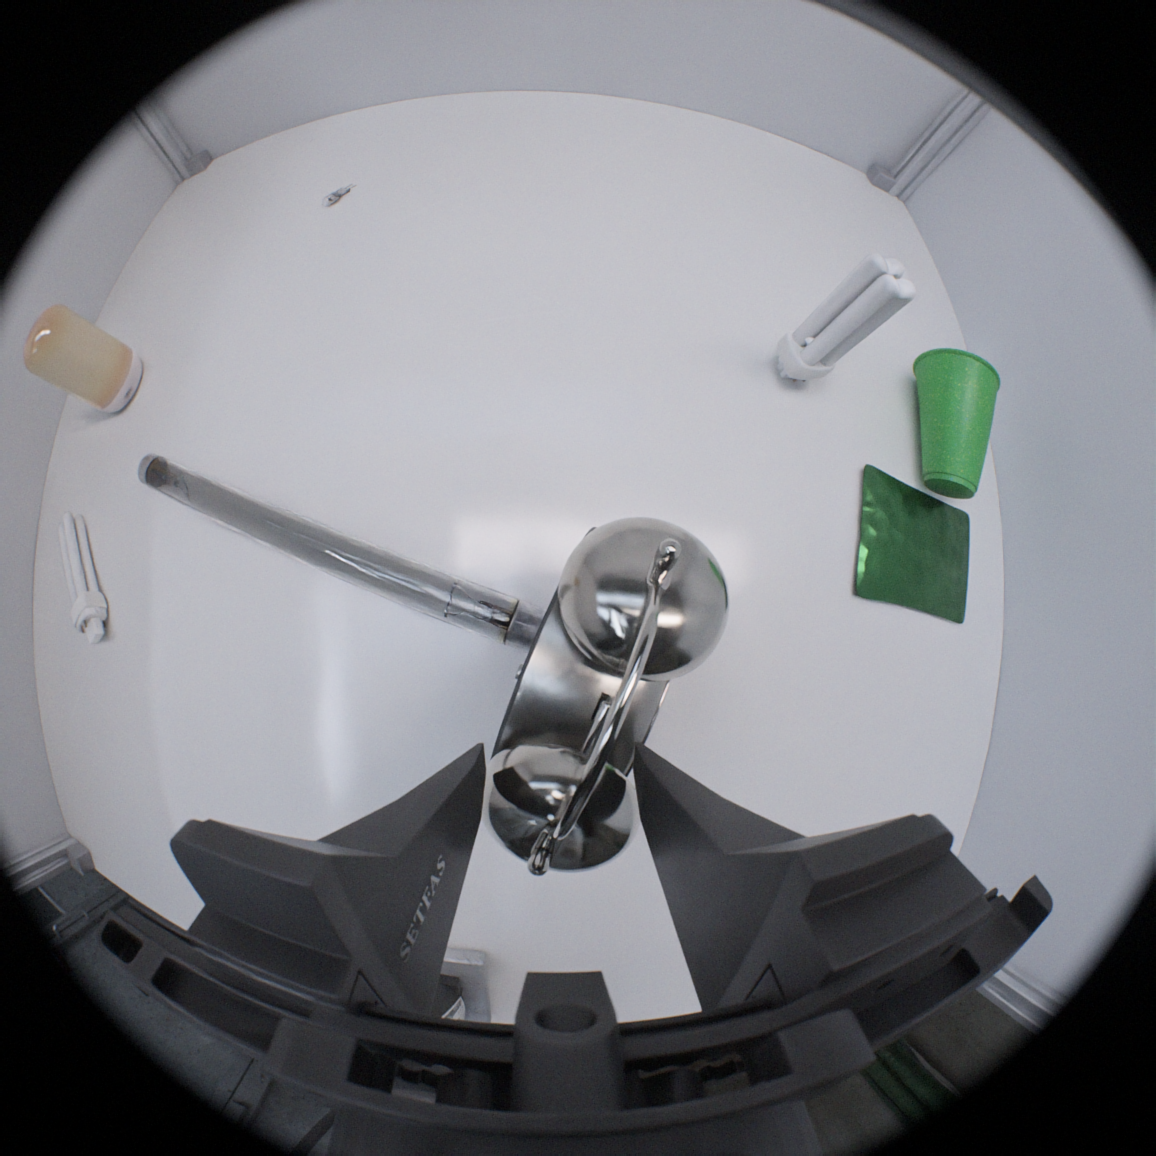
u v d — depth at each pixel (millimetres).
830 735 259
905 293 146
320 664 234
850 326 184
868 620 266
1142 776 88
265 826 222
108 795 201
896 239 304
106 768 203
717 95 262
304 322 244
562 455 254
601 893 240
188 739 219
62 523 187
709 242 275
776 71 202
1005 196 158
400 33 159
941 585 263
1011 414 259
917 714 268
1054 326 174
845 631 264
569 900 238
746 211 282
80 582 189
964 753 272
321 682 234
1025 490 254
